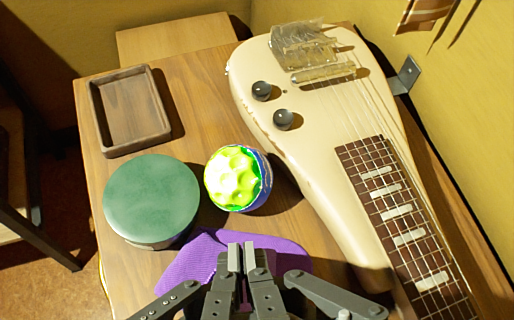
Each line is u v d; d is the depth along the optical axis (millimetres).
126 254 400
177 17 1042
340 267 403
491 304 386
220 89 510
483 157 419
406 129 493
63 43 982
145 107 484
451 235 424
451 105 449
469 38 393
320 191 402
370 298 388
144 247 390
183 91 506
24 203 919
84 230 1199
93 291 1109
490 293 392
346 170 399
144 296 379
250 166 383
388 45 538
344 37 513
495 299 389
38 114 1127
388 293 391
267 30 1018
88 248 1172
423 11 351
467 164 447
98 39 1013
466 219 434
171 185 400
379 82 477
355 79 439
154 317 173
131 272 391
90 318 1070
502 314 381
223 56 539
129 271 391
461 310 331
